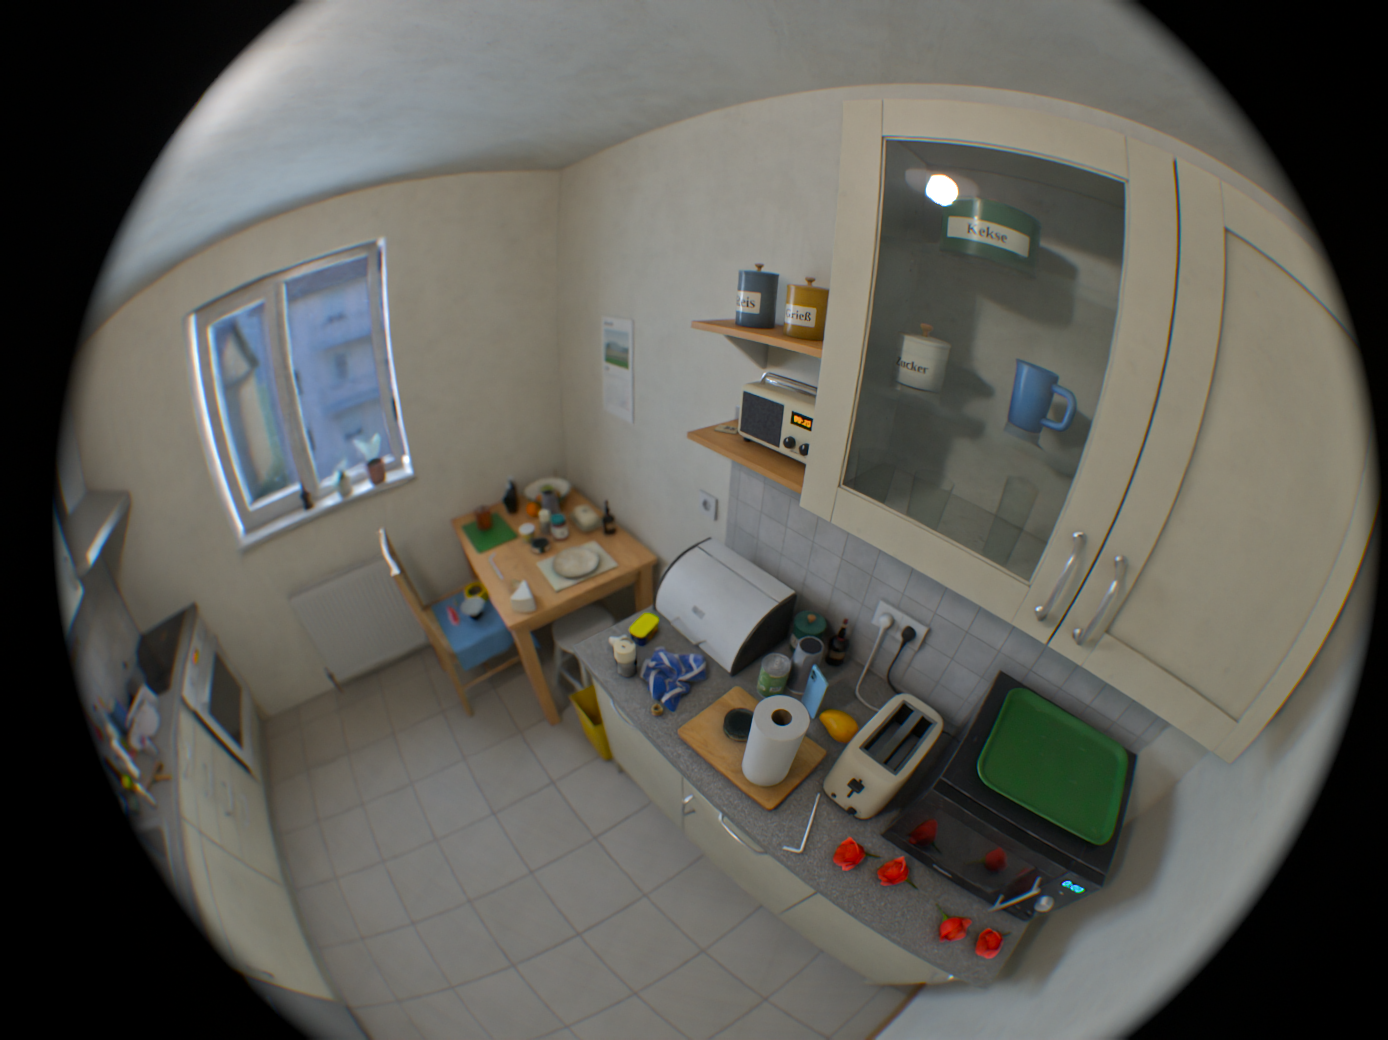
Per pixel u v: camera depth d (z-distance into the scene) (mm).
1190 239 178
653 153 1143
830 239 877
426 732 1701
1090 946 296
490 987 706
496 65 454
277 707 1415
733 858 1094
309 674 1583
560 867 1286
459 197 1325
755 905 1220
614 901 1193
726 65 595
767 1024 727
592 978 867
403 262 1310
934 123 359
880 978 744
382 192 1055
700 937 1088
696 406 1437
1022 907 473
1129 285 280
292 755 1256
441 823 1314
